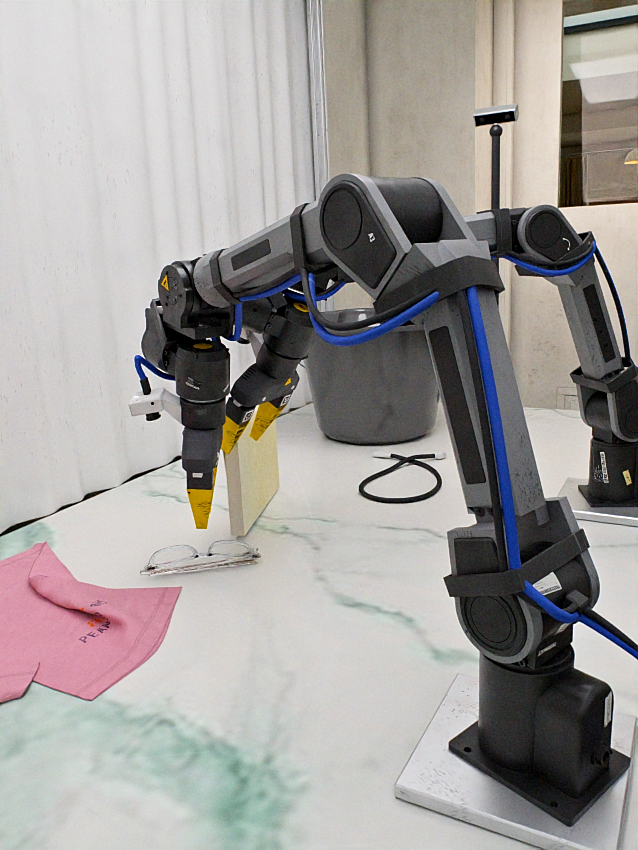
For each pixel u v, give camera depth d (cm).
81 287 107.4
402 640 66.2
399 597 74.5
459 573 45.1
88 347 109.6
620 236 209.4
